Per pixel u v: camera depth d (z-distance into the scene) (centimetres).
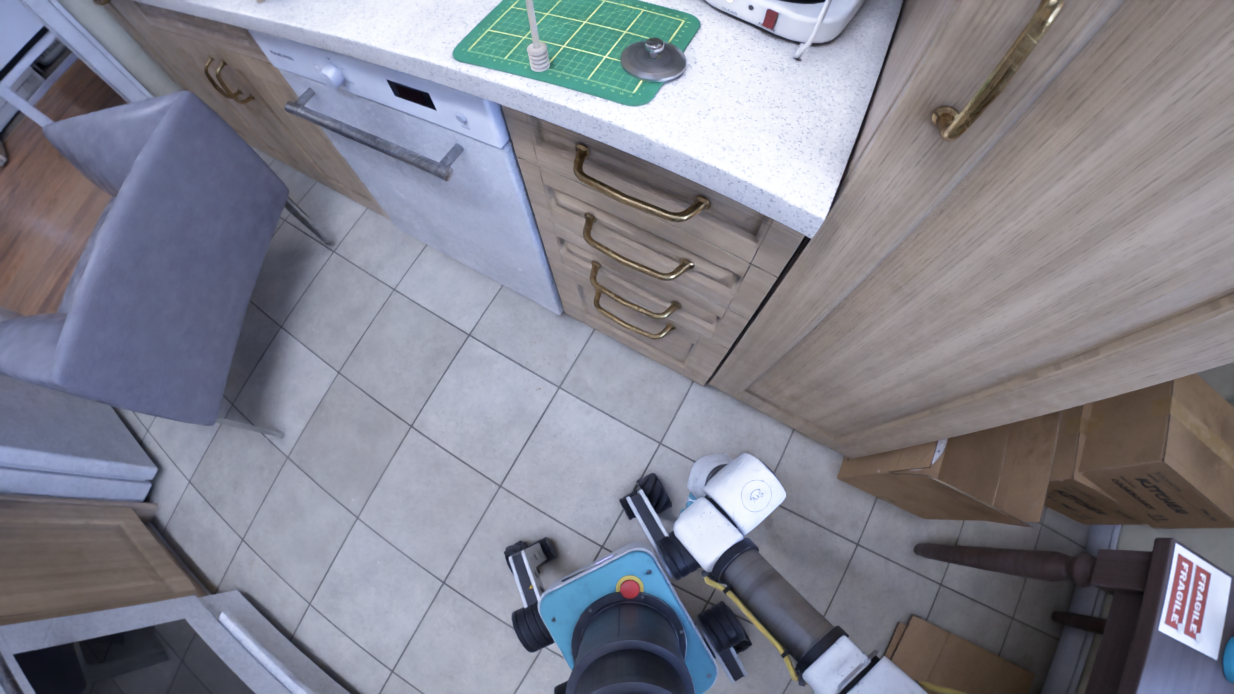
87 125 74.8
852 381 71.0
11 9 81.8
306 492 116.7
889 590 107.9
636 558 76.3
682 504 117.0
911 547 111.4
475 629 106.3
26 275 143.8
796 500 116.7
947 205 34.3
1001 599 104.7
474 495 117.7
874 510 115.1
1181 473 65.0
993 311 40.1
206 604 87.8
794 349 74.1
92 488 91.1
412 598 108.4
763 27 45.6
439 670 102.3
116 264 64.3
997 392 50.6
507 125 57.8
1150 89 16.8
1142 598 44.3
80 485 87.2
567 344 130.9
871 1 49.9
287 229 145.2
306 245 142.8
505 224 85.5
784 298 61.0
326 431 122.6
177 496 114.5
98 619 58.7
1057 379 41.4
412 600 108.2
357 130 67.6
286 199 113.7
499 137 59.1
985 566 81.5
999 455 94.2
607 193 52.5
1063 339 36.6
